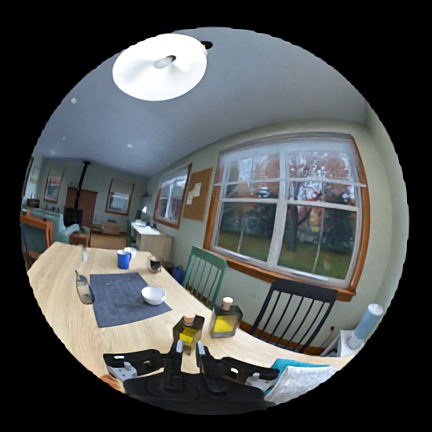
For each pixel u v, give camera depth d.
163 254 1.987
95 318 0.150
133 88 0.206
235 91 0.706
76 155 1.556
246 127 1.257
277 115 0.886
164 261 2.009
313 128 0.697
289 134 0.852
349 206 0.552
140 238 1.717
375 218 0.308
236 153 1.308
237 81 0.567
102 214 3.346
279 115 0.874
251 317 0.963
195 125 1.361
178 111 1.071
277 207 1.044
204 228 1.615
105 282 0.346
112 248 2.350
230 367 0.052
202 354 0.070
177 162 2.583
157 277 0.580
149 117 1.124
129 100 0.691
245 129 1.303
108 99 0.499
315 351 0.334
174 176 2.396
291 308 0.730
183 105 0.967
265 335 0.786
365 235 0.383
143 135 1.556
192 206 1.847
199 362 0.061
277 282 0.524
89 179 2.707
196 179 1.880
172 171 2.566
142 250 1.709
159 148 2.052
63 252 0.306
